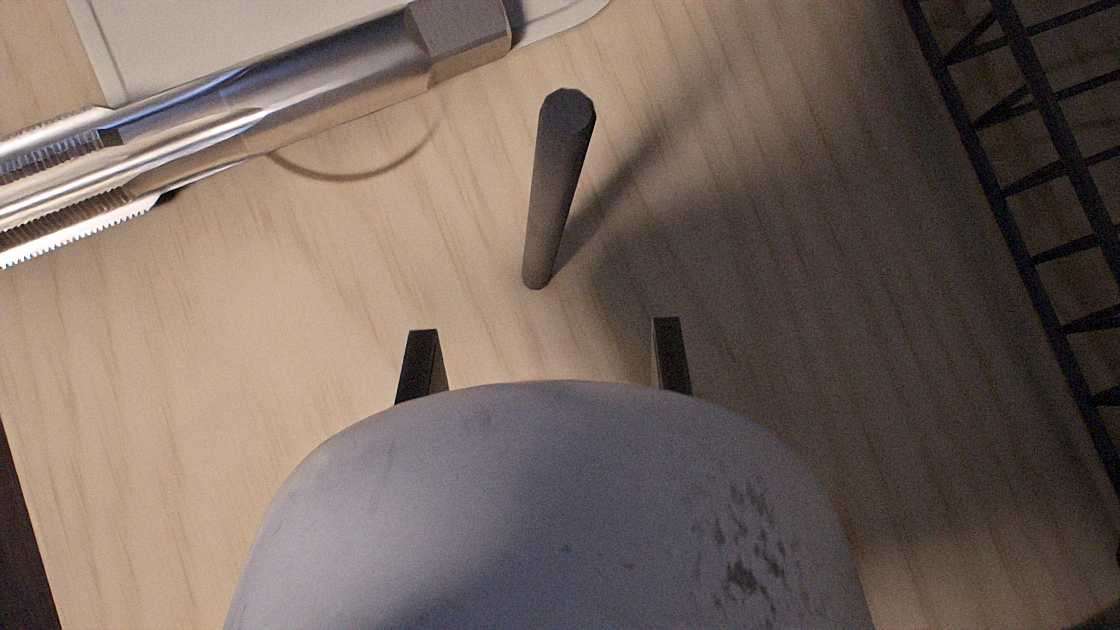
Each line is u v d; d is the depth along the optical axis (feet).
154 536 0.675
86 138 0.622
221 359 0.698
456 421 0.302
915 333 0.739
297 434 0.694
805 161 0.755
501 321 0.718
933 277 0.748
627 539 0.258
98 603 0.666
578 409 0.302
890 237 0.750
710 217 0.742
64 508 0.674
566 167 0.387
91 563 0.670
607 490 0.271
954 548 0.715
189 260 0.708
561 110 0.351
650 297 0.729
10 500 3.457
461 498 0.272
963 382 0.736
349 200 0.724
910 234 0.752
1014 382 0.739
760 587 0.257
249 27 0.734
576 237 0.732
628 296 0.728
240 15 0.735
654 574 0.249
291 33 0.736
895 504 0.717
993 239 0.756
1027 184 0.684
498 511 0.266
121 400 0.689
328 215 0.721
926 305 0.744
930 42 0.751
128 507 0.677
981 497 0.723
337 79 0.662
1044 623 0.711
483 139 0.739
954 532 0.717
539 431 0.291
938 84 0.752
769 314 0.733
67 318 0.695
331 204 0.722
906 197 0.756
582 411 0.301
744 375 0.724
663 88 0.756
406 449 0.296
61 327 0.694
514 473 0.277
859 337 0.736
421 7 0.682
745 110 0.758
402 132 0.735
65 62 0.725
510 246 0.727
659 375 0.388
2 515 3.447
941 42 0.780
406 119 0.737
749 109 0.759
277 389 0.698
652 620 0.237
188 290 0.704
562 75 0.752
